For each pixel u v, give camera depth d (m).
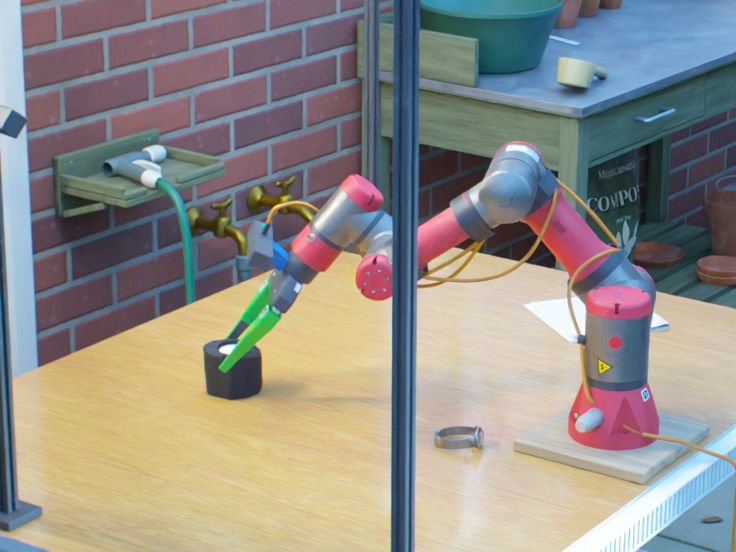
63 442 2.873
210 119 4.069
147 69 3.889
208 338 3.273
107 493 2.723
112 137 3.842
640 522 2.728
